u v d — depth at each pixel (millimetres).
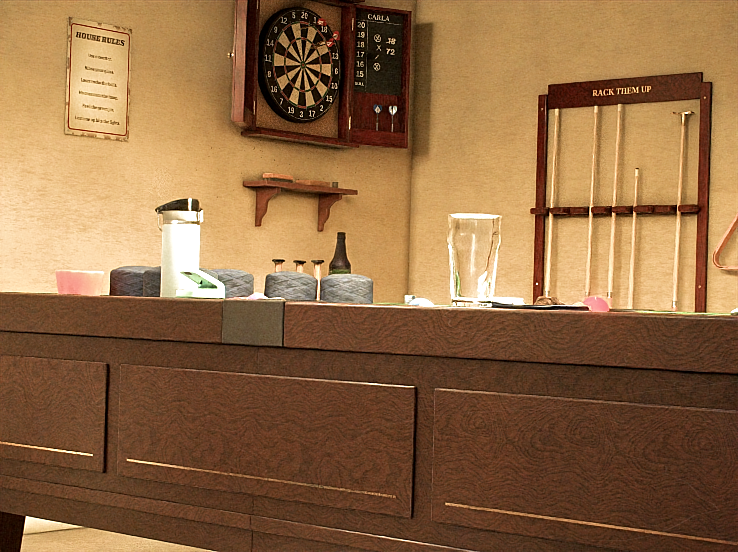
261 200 5980
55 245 5285
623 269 6001
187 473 2810
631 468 2206
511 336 2337
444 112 6603
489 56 6455
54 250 5282
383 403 2511
